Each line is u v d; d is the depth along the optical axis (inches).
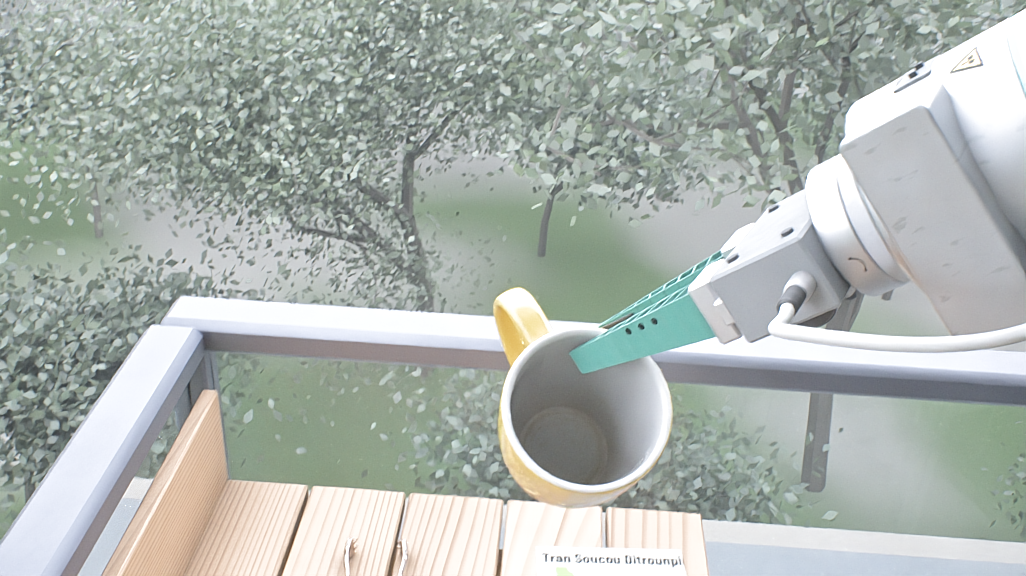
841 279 17.80
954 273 15.52
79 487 29.04
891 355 36.62
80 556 27.73
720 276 18.25
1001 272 15.19
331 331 36.68
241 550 35.13
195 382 38.30
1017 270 15.07
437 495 37.91
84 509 28.37
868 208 16.50
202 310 37.36
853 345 15.28
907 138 15.05
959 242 15.30
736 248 19.36
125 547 29.58
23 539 27.23
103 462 30.00
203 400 35.70
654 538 36.43
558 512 37.38
